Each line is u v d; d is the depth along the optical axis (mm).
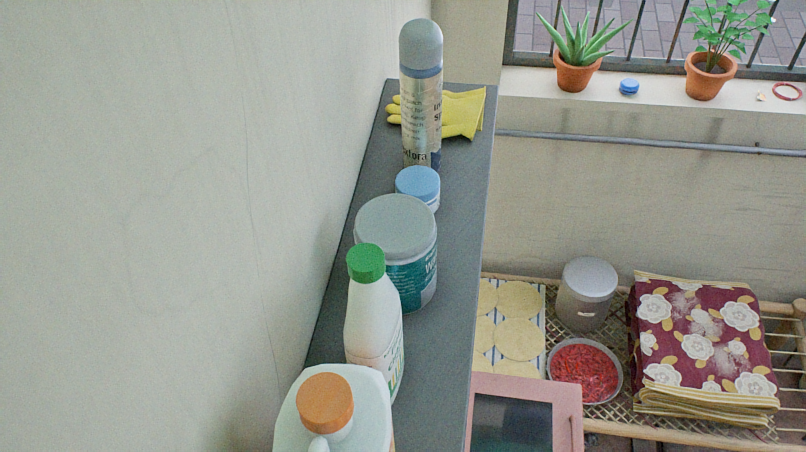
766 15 1679
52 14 299
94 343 355
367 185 987
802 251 2227
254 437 637
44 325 313
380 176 1000
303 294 759
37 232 302
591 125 1968
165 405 445
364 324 627
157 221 410
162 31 395
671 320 2114
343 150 891
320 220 804
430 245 761
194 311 475
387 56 1165
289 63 633
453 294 849
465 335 808
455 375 772
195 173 455
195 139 450
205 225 479
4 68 273
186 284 458
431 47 828
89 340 351
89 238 342
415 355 791
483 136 1054
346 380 494
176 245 437
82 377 348
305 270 758
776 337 2471
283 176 645
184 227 446
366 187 985
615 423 2079
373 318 625
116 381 381
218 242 505
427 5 1674
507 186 2204
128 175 373
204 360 501
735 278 2376
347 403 481
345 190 927
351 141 936
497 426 1665
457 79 1916
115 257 367
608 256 2390
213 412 529
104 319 363
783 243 2212
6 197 281
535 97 1923
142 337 405
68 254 326
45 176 304
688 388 1959
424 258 762
